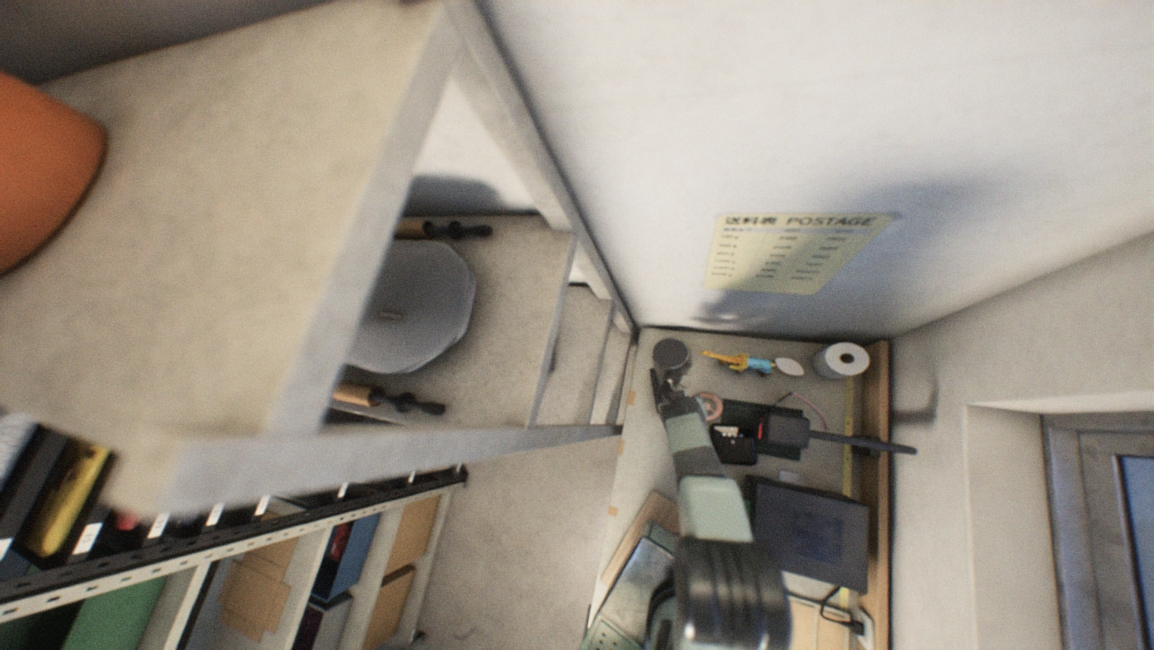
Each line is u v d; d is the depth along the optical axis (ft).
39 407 0.774
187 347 0.688
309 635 4.897
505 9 0.927
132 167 0.994
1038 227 1.378
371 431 0.792
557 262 1.739
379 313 1.604
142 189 0.937
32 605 2.247
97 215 0.968
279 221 0.723
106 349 0.766
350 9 0.900
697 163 1.353
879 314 2.478
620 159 1.403
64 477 2.464
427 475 7.016
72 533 2.424
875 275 1.956
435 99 0.817
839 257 1.832
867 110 1.029
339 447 0.694
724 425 3.207
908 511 2.407
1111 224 1.299
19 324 0.913
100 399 0.720
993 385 1.875
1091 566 1.709
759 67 0.962
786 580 2.840
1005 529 1.858
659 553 2.435
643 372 3.642
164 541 3.221
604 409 3.612
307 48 0.905
